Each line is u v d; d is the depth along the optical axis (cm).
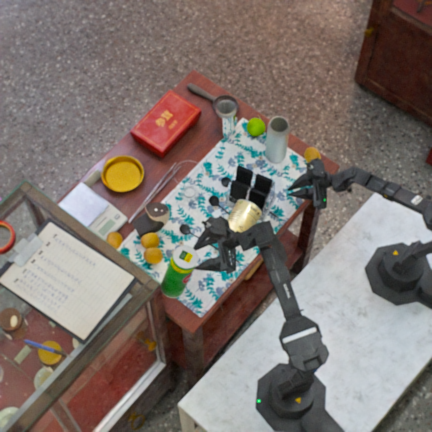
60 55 370.5
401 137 351.1
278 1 384.5
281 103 358.9
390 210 267.4
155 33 376.1
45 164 345.2
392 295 253.3
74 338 207.2
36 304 210.8
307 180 239.6
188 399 239.8
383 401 239.5
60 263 215.9
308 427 230.7
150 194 250.1
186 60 369.3
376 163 345.4
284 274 201.1
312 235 294.2
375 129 352.9
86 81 364.1
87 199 246.5
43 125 353.8
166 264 240.7
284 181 253.0
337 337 248.2
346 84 363.4
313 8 382.6
